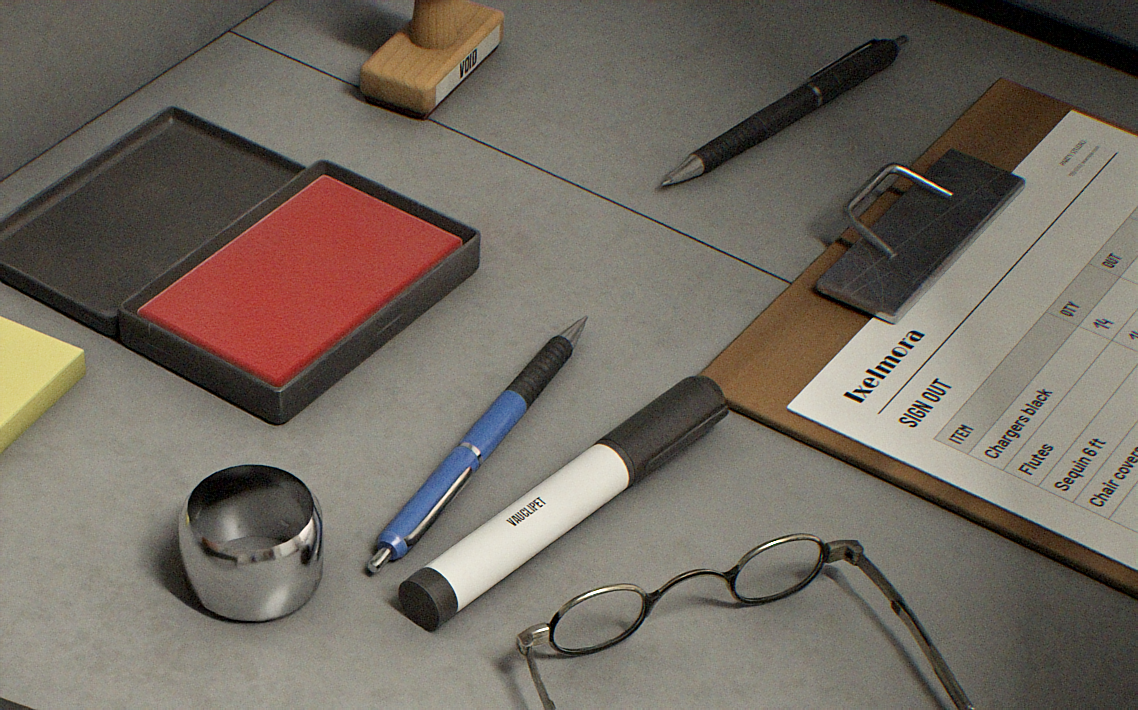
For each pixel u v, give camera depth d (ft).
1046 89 3.291
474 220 3.125
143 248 3.091
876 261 2.993
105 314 3.008
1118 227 3.058
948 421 2.826
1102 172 3.134
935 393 2.858
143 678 2.625
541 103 3.290
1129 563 2.666
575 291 3.027
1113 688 2.572
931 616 2.649
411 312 2.976
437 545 2.743
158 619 2.681
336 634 2.659
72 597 2.707
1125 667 2.591
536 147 3.225
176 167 3.201
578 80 3.324
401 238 3.030
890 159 3.191
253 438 2.867
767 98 3.287
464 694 2.596
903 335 2.928
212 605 2.663
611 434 2.771
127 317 2.943
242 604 2.644
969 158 3.129
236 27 3.431
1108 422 2.818
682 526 2.751
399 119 3.274
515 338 2.971
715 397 2.815
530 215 3.129
